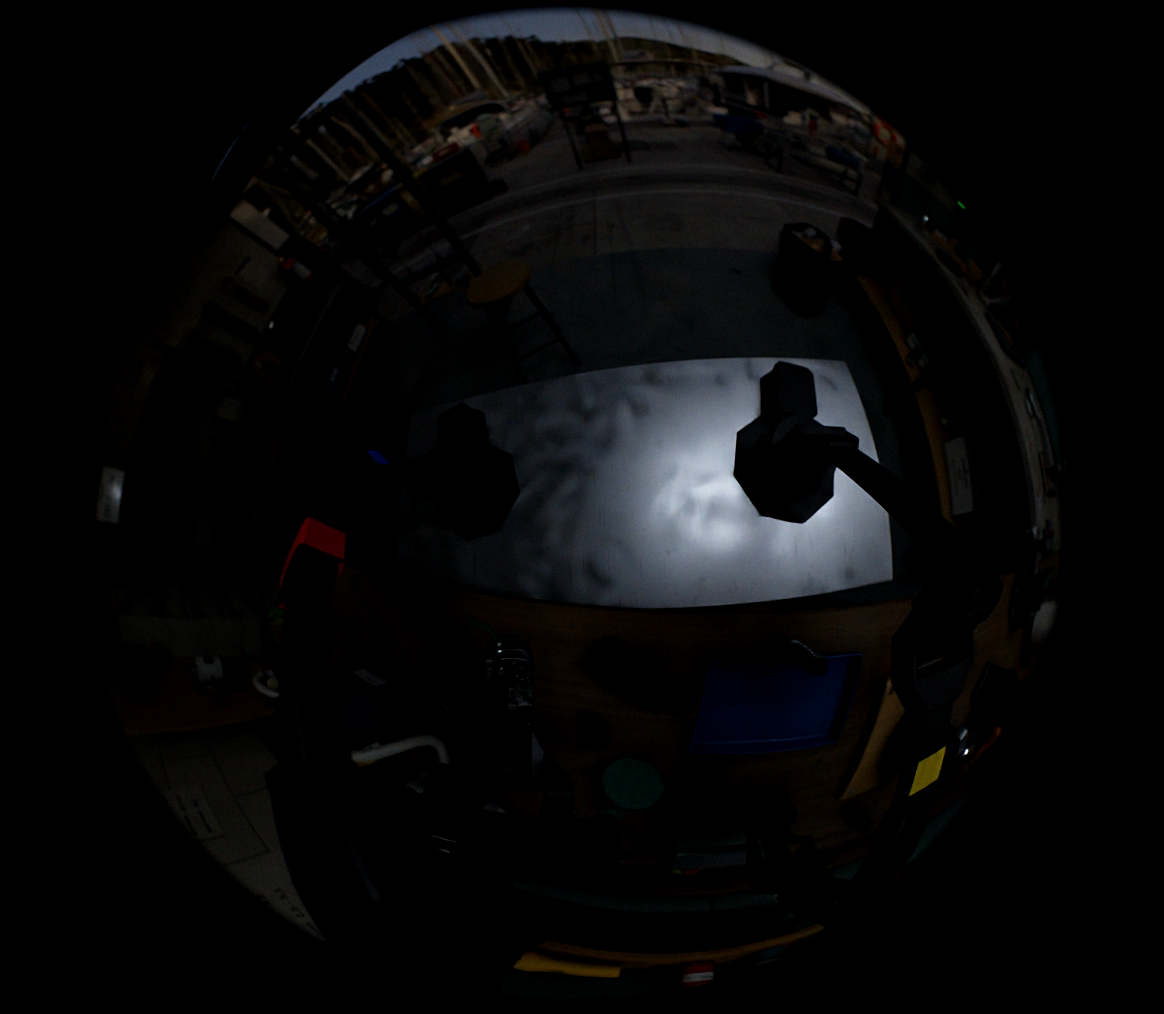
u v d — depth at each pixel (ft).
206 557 3.083
